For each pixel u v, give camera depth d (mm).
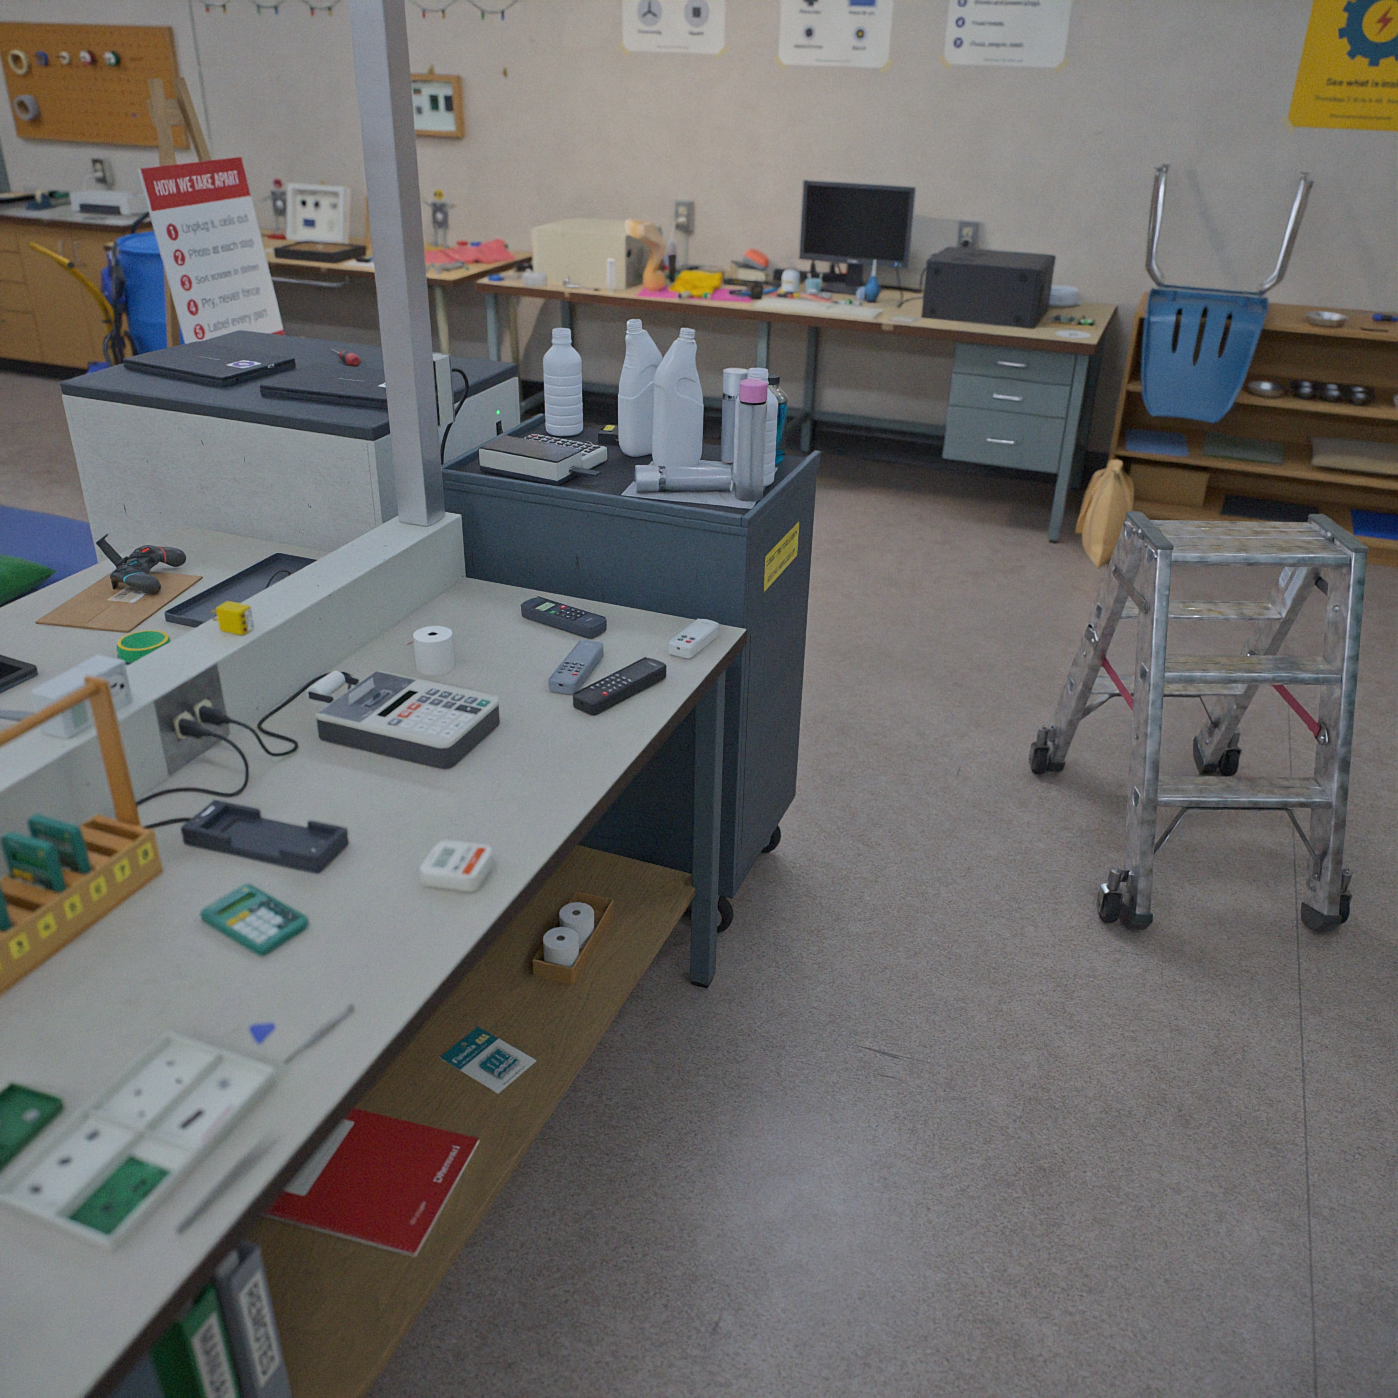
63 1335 973
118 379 2564
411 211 1976
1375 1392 1754
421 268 2030
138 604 2161
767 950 2564
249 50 5740
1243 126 4451
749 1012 2402
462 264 5256
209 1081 1204
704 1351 1787
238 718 1790
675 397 2287
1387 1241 1975
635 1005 2412
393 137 1901
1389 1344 1819
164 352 2687
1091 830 2974
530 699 1898
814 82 4911
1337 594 2560
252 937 1375
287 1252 1640
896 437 5393
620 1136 2128
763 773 2525
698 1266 1909
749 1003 2424
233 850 1524
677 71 5083
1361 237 4464
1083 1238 1968
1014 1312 1852
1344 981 2517
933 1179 2063
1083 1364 1782
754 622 2269
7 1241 1046
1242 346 4298
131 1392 1030
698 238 5349
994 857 2869
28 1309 992
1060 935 2626
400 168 1929
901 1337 1813
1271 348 4701
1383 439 4695
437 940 1398
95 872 1396
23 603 2165
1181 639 3923
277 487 2450
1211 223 4618
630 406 2376
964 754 3273
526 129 5420
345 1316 1561
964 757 3260
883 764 3220
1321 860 2611
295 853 1494
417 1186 1728
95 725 1427
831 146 4990
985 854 2878
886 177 4964
